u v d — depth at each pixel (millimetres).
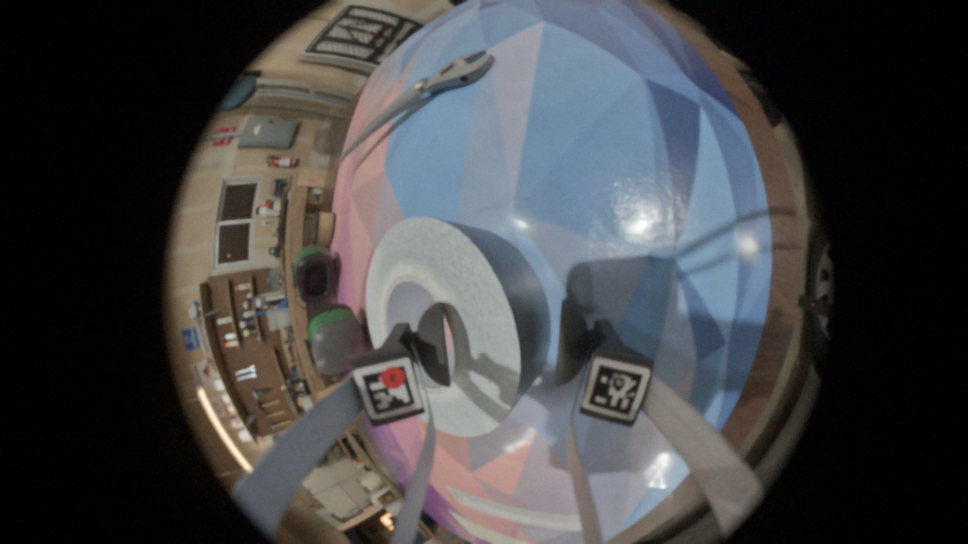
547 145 99
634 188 80
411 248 102
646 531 67
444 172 143
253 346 1011
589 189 93
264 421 915
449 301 91
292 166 1127
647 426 85
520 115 104
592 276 99
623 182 82
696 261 68
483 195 127
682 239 71
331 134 1428
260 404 919
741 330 53
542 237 111
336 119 1385
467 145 129
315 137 1263
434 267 94
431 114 146
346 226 273
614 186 85
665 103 54
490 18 85
